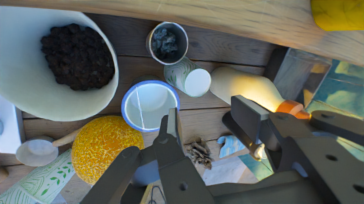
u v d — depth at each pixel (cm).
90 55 22.1
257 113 6.6
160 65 28.5
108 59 24.4
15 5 5.0
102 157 19.4
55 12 14.5
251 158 100.9
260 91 20.3
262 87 20.4
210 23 7.1
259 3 7.2
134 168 5.3
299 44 9.7
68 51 20.0
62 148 30.5
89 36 21.0
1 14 11.1
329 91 61.4
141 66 27.3
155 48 24.1
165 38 23.8
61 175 25.0
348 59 13.3
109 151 20.0
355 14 6.6
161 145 5.9
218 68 31.6
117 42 23.9
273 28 8.3
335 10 7.2
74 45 21.6
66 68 20.9
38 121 25.9
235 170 243.0
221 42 30.1
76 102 20.9
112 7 5.5
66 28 19.2
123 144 21.6
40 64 19.3
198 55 29.9
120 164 5.3
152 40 23.0
